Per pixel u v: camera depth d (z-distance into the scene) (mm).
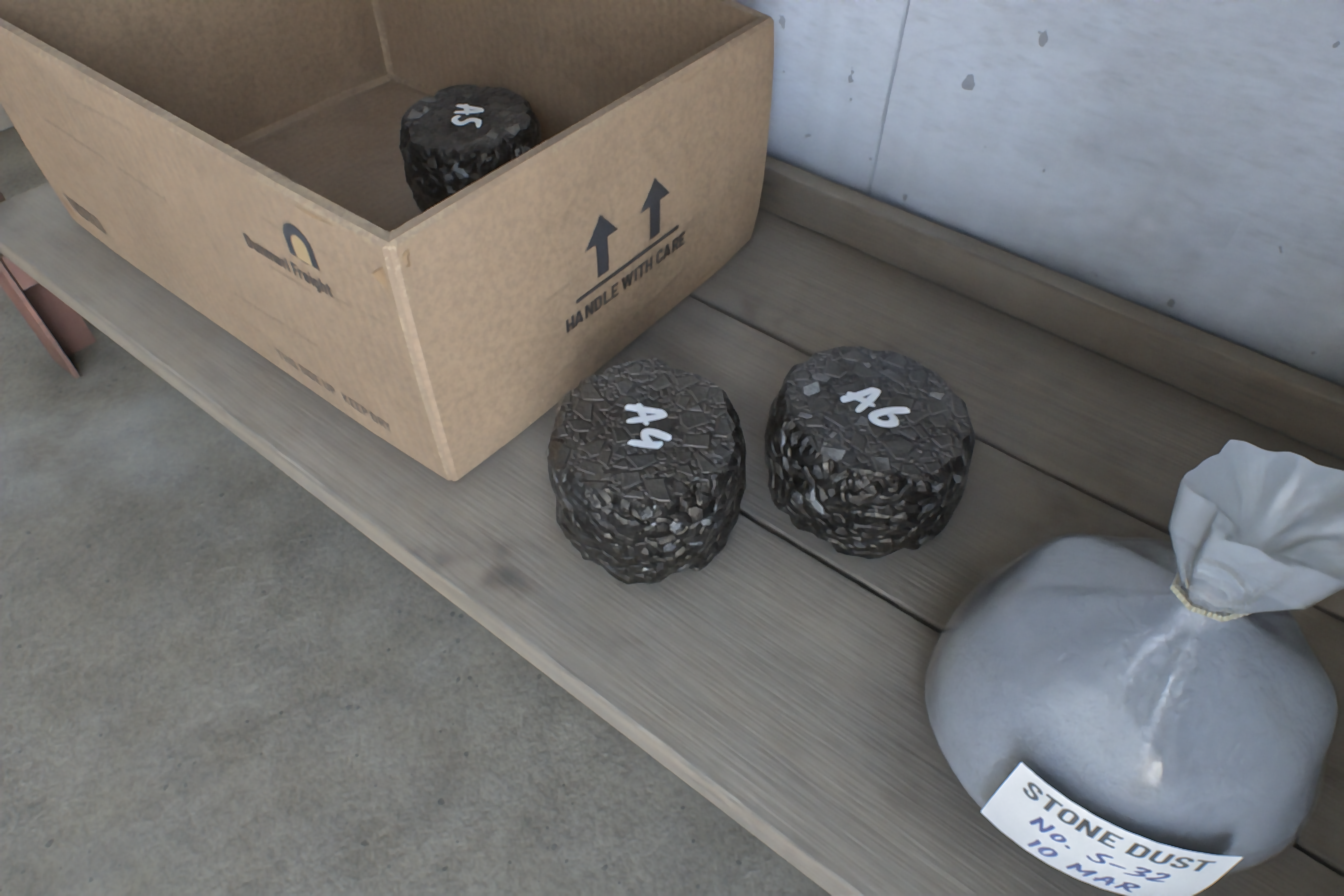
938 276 589
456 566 438
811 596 430
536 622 418
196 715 529
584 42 612
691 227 535
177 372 525
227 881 468
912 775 372
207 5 624
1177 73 458
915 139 572
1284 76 430
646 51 582
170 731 522
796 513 441
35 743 516
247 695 538
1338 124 428
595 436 412
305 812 493
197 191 433
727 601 427
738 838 488
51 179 585
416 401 424
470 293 403
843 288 591
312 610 578
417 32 716
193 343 542
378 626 571
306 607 580
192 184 432
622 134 438
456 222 376
